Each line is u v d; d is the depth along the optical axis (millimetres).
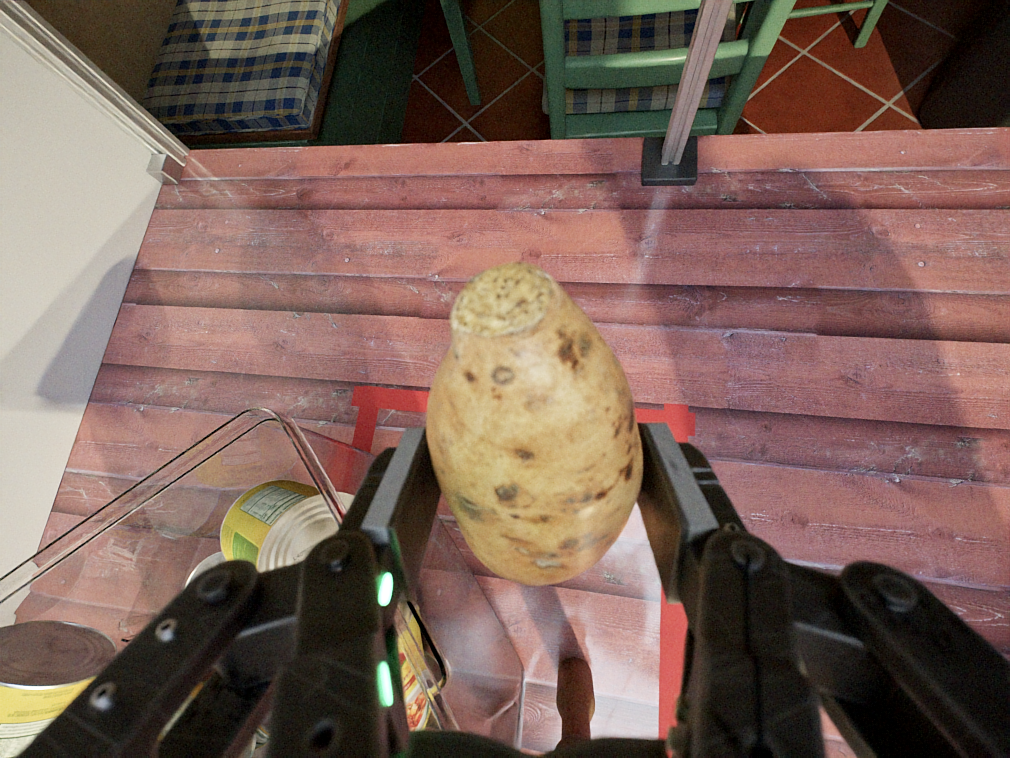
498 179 534
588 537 90
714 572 68
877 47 1323
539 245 503
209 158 616
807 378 423
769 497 402
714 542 73
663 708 374
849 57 1329
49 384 502
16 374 472
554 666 394
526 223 513
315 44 990
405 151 566
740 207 477
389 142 1427
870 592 63
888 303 429
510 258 504
